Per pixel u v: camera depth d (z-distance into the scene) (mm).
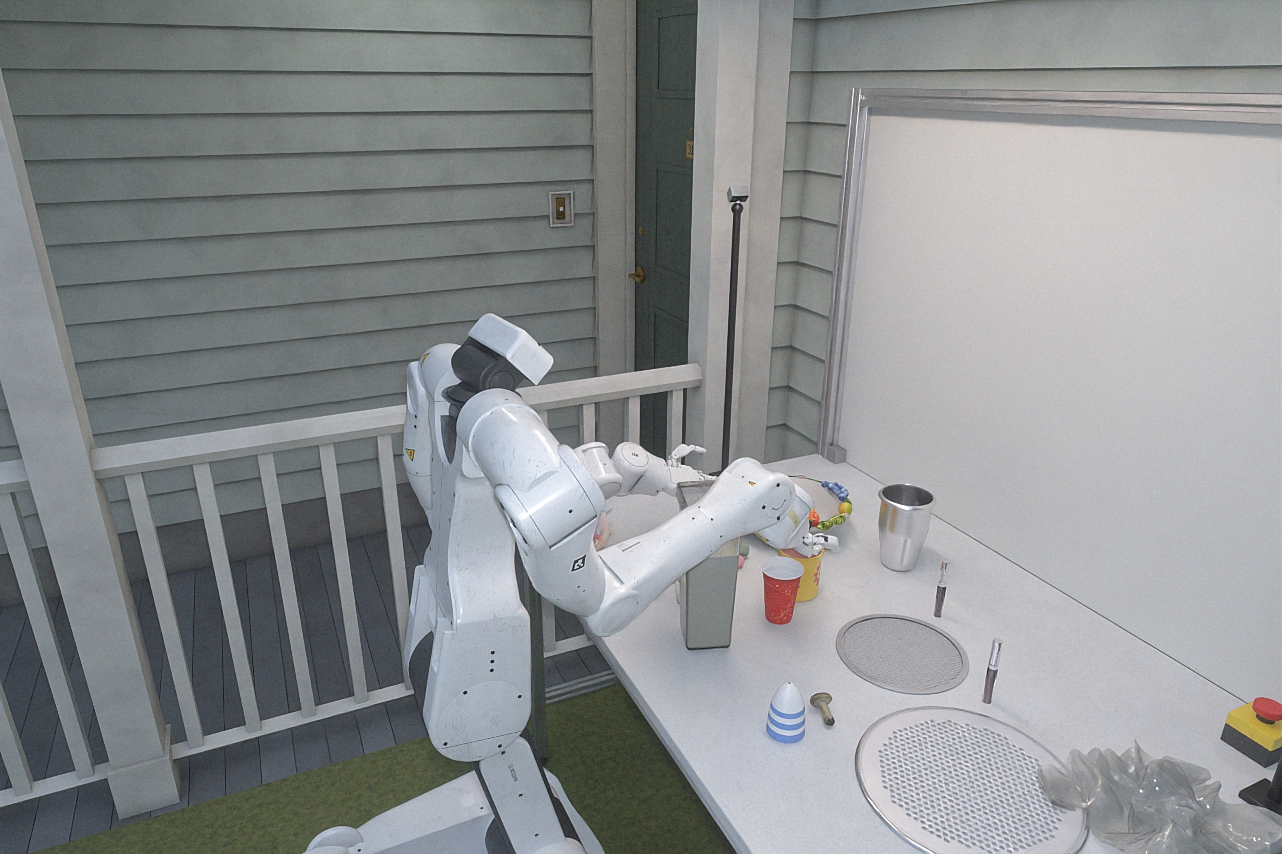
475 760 1280
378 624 2825
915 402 2007
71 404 1738
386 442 2088
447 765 2245
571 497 981
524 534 972
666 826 2064
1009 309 1718
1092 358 1564
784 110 2253
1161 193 1402
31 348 1676
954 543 1884
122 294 2746
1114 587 1595
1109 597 1609
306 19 2696
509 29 2959
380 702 2323
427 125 2960
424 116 2950
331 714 2274
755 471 1321
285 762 2252
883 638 1561
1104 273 1517
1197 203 1352
